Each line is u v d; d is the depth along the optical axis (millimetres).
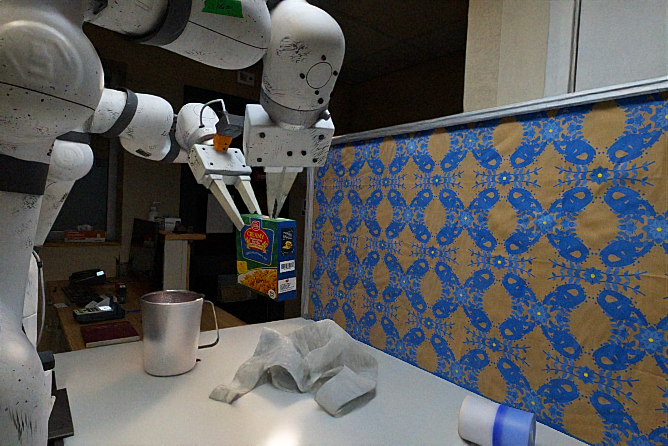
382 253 1152
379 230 1164
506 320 849
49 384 655
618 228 690
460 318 939
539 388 791
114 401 792
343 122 3795
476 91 1072
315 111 433
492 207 880
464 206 937
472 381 911
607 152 706
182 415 752
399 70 3367
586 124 733
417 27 2574
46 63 225
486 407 693
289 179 544
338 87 3734
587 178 730
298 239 3548
